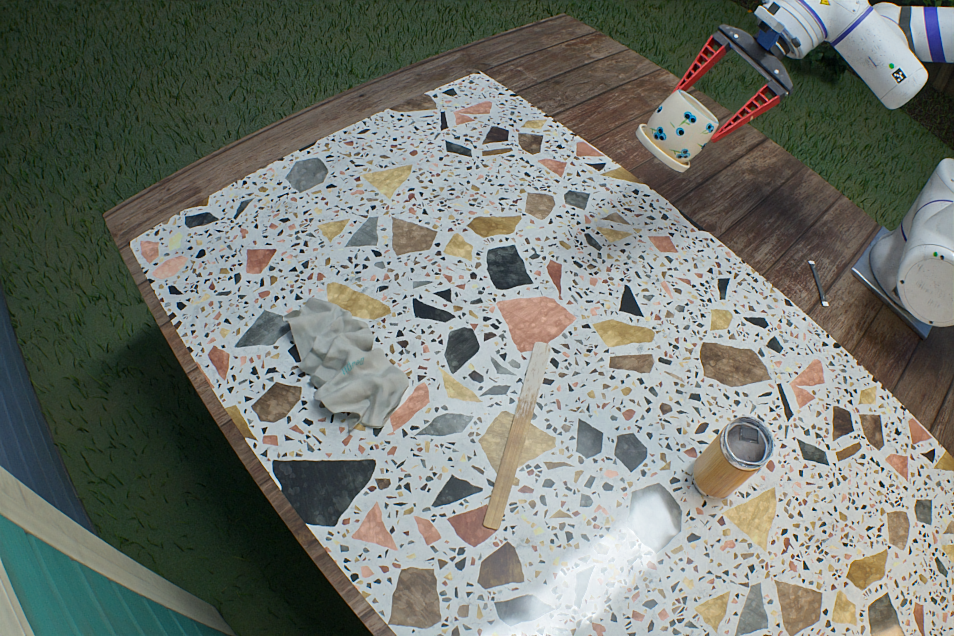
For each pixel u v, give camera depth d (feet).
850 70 11.028
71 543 2.272
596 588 2.424
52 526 2.163
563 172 3.877
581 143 4.070
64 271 6.364
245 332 3.030
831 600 2.380
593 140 4.109
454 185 3.733
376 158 3.839
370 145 3.911
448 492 2.640
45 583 1.712
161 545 4.757
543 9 10.587
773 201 3.931
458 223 3.551
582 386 2.991
